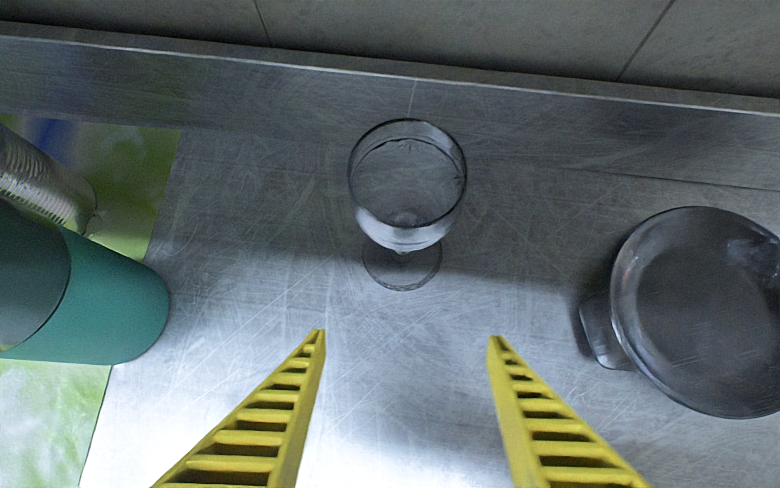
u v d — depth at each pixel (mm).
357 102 338
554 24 279
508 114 330
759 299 354
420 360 347
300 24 304
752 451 328
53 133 404
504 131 351
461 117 340
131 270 316
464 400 339
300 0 285
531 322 356
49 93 379
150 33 331
